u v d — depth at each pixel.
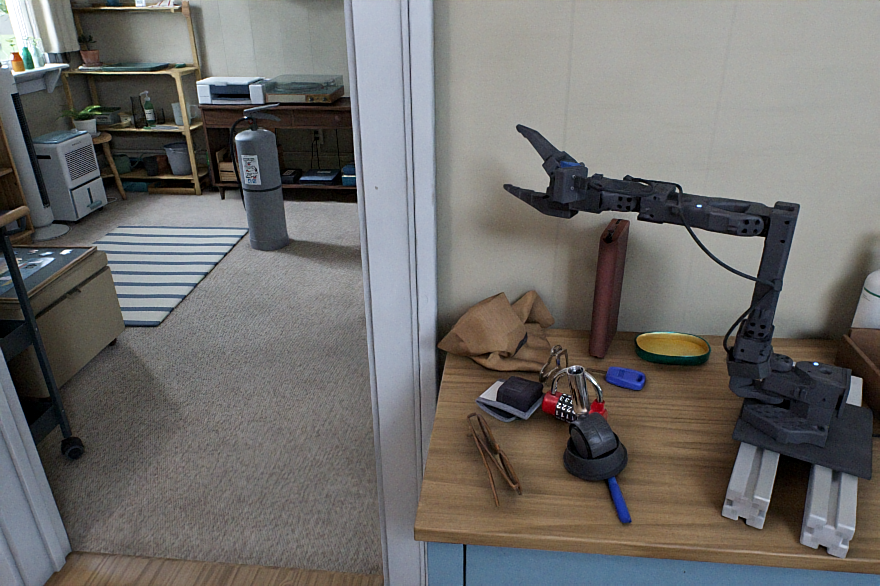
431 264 1.032
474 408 0.872
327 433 2.108
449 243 1.050
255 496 1.854
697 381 0.924
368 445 2.052
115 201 4.353
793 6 0.854
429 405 1.152
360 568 1.624
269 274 3.250
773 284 0.681
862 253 0.988
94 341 2.447
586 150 0.963
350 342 2.634
